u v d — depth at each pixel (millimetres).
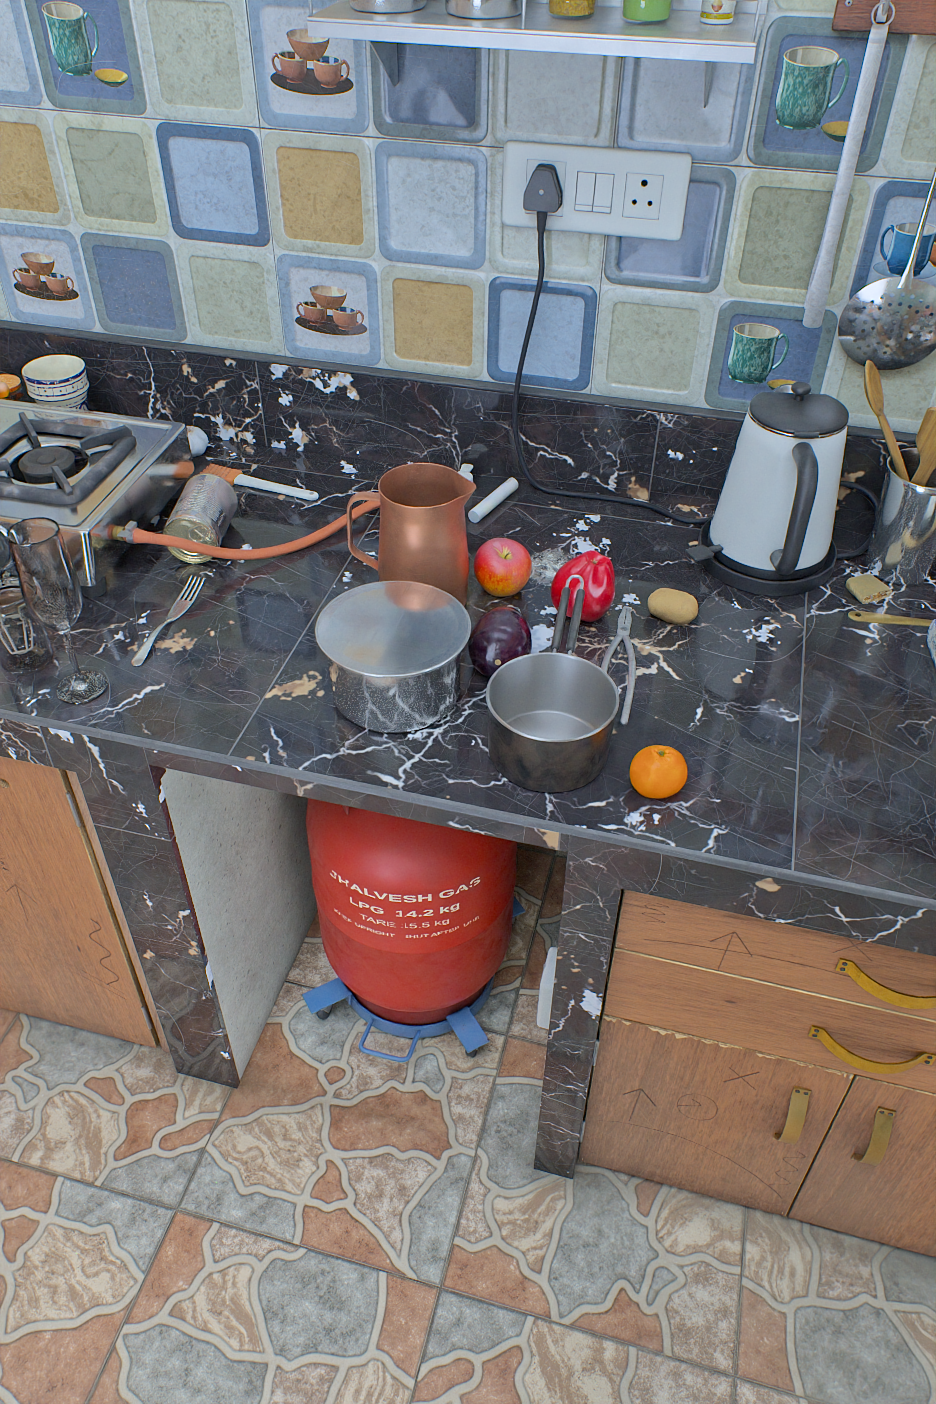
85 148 1455
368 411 1583
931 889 1027
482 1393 1383
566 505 1544
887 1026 1189
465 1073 1713
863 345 1321
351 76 1306
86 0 1332
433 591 1220
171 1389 1386
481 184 1346
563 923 1191
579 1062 1370
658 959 1221
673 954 1208
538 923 1931
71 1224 1538
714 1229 1536
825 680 1256
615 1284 1481
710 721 1203
